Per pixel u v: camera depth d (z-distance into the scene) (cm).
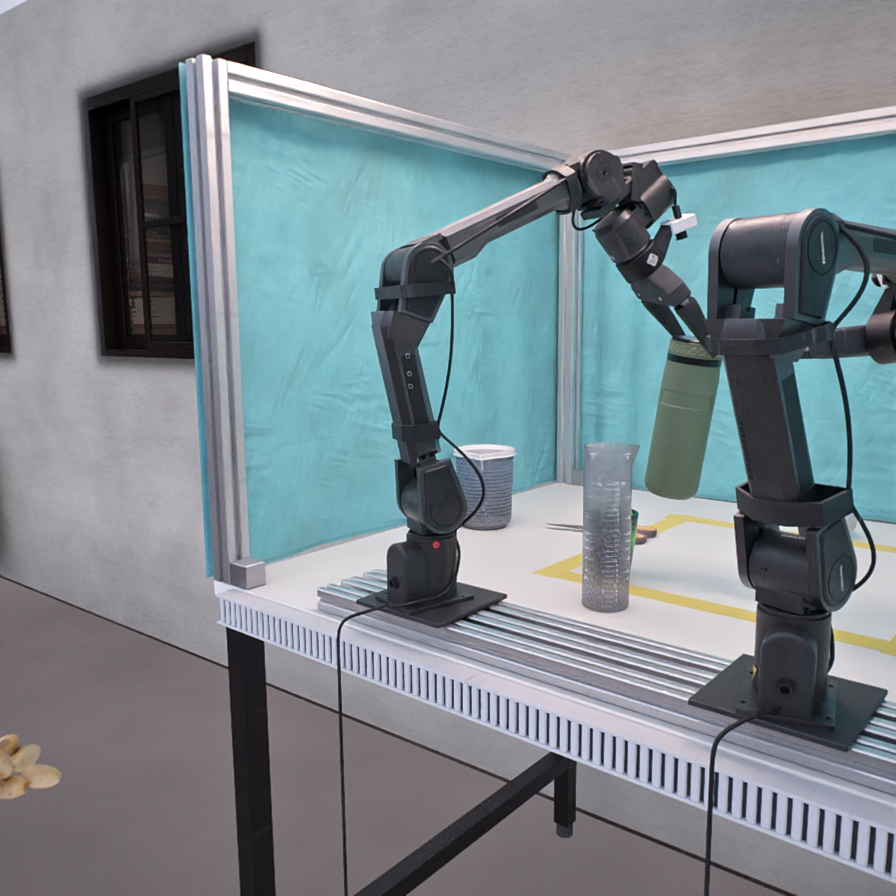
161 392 315.5
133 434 331.6
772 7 164.9
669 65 179.1
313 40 243.4
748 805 70.8
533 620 99.2
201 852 203.9
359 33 232.1
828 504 69.2
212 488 122.4
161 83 291.4
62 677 306.0
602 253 188.1
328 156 136.9
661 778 76.3
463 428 170.6
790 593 73.6
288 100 122.8
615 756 79.2
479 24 207.5
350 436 146.7
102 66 312.5
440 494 99.6
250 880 130.9
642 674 83.4
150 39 292.0
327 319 140.3
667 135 181.3
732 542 143.3
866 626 103.8
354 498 149.0
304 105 125.2
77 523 369.7
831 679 80.4
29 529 400.4
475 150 157.1
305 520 140.4
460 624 97.9
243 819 130.0
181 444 311.6
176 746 255.2
